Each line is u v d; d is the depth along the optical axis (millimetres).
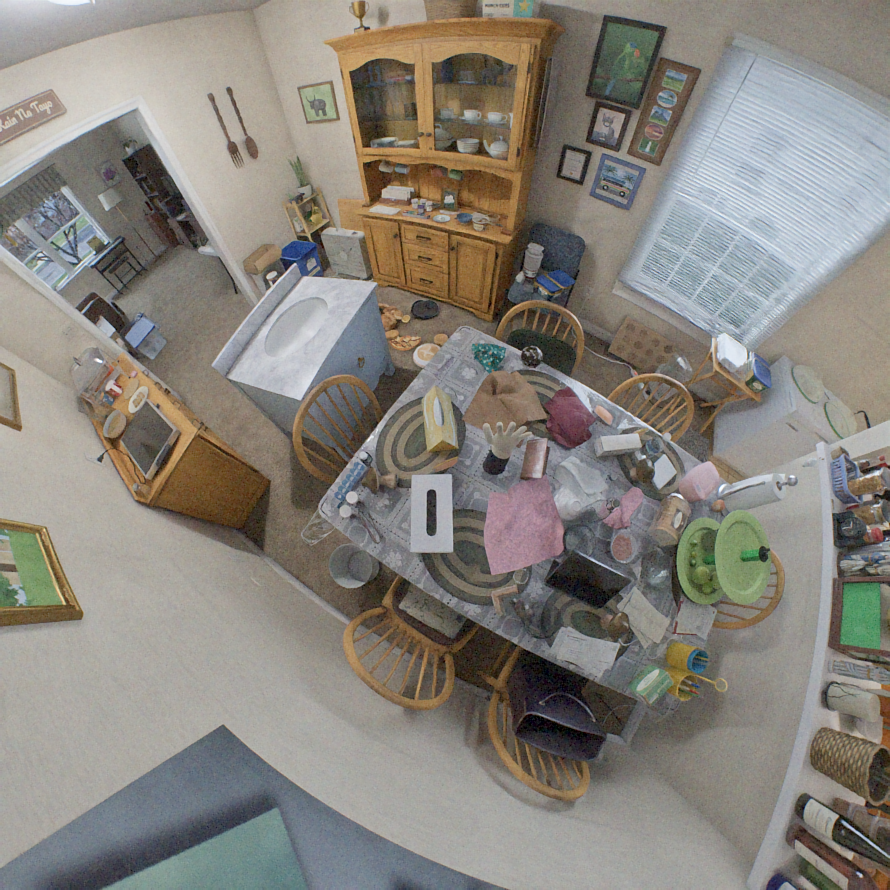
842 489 598
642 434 1110
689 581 863
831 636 437
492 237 1660
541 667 1036
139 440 1070
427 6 612
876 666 340
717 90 544
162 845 121
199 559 1010
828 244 681
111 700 253
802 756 316
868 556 440
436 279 2242
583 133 1060
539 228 1692
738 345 1494
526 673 953
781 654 643
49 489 513
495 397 1236
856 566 462
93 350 1121
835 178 485
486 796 505
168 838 132
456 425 1190
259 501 1853
